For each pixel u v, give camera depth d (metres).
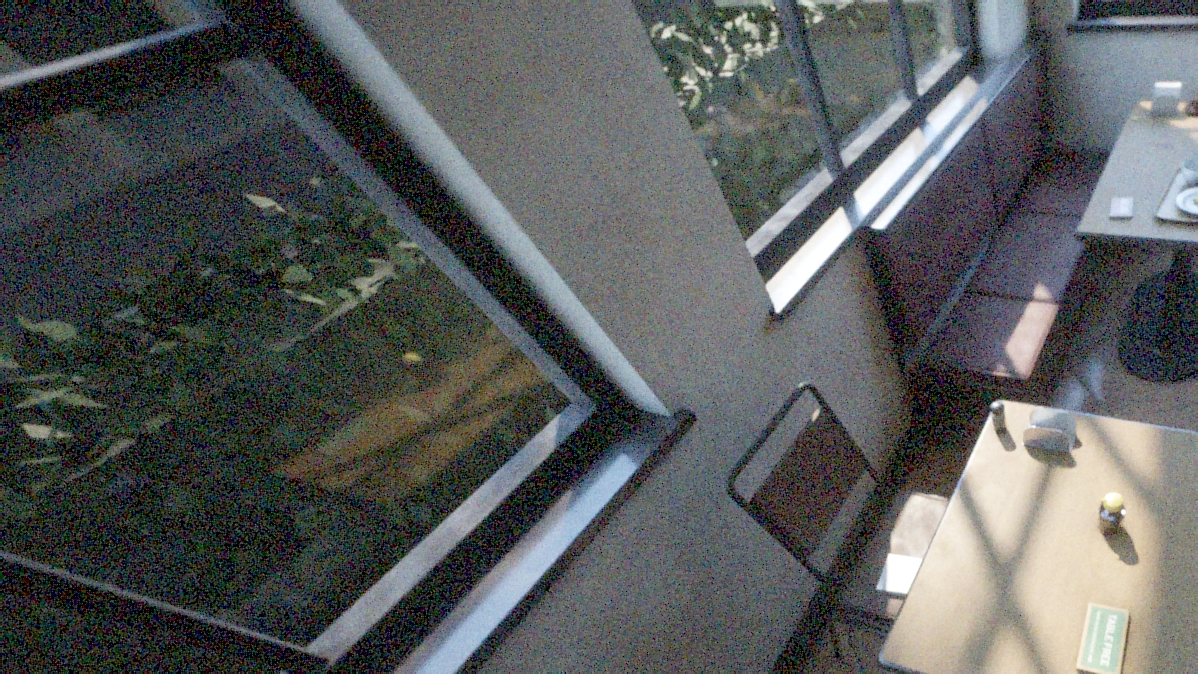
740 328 1.212
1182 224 1.796
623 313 0.948
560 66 0.781
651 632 1.158
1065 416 1.249
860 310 1.654
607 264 0.904
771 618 1.560
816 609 1.753
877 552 1.435
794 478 1.225
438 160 0.719
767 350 1.308
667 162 0.965
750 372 1.270
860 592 1.372
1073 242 2.316
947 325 2.046
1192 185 1.937
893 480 2.089
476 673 0.848
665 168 0.964
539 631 0.929
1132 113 2.367
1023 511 1.166
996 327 2.010
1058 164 2.760
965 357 1.923
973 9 2.129
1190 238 1.743
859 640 1.799
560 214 0.822
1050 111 2.754
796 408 1.462
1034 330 1.985
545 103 0.773
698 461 1.180
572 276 0.857
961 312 2.078
